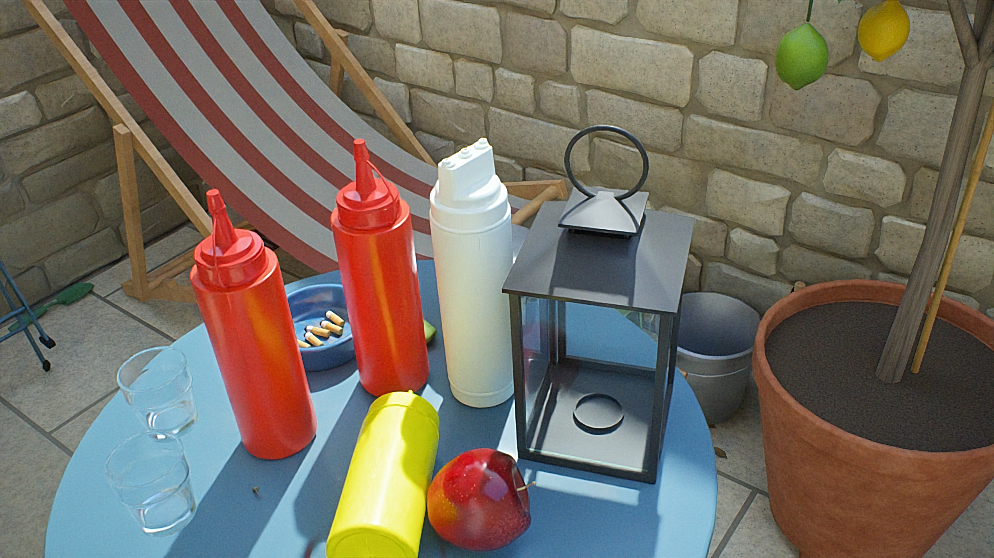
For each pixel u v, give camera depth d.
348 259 0.733
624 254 0.630
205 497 0.740
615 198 0.642
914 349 1.391
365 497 0.632
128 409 0.837
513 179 2.065
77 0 1.807
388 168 1.988
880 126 1.476
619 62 1.715
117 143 1.731
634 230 0.622
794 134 1.581
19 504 1.695
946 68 1.350
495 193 0.692
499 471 0.648
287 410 0.741
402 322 0.775
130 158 1.757
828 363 1.375
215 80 1.940
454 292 0.731
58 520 0.728
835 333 1.434
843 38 1.424
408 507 0.637
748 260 1.768
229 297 0.657
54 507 0.740
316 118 2.027
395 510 0.626
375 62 2.165
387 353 0.789
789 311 1.472
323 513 0.719
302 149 1.956
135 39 1.863
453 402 0.820
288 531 0.706
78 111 2.182
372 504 0.624
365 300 0.754
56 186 2.186
